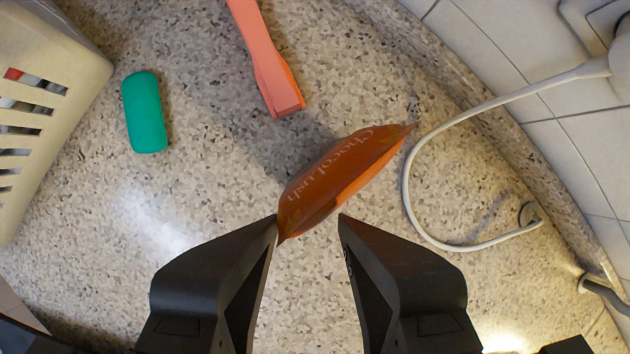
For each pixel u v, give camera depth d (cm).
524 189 31.6
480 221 31.6
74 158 30.2
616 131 15.8
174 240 30.9
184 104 30.3
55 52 20.0
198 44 30.0
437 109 30.9
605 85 14.3
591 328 35.4
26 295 30.8
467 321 6.4
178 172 30.6
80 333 31.2
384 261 8.2
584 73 13.1
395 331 6.9
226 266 7.9
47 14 20.3
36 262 30.6
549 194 28.2
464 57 25.3
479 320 32.2
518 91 19.3
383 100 30.8
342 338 31.8
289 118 30.6
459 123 31.0
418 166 31.1
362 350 32.0
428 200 31.3
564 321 32.7
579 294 32.6
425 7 23.5
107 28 29.6
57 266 30.7
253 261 10.1
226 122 30.5
